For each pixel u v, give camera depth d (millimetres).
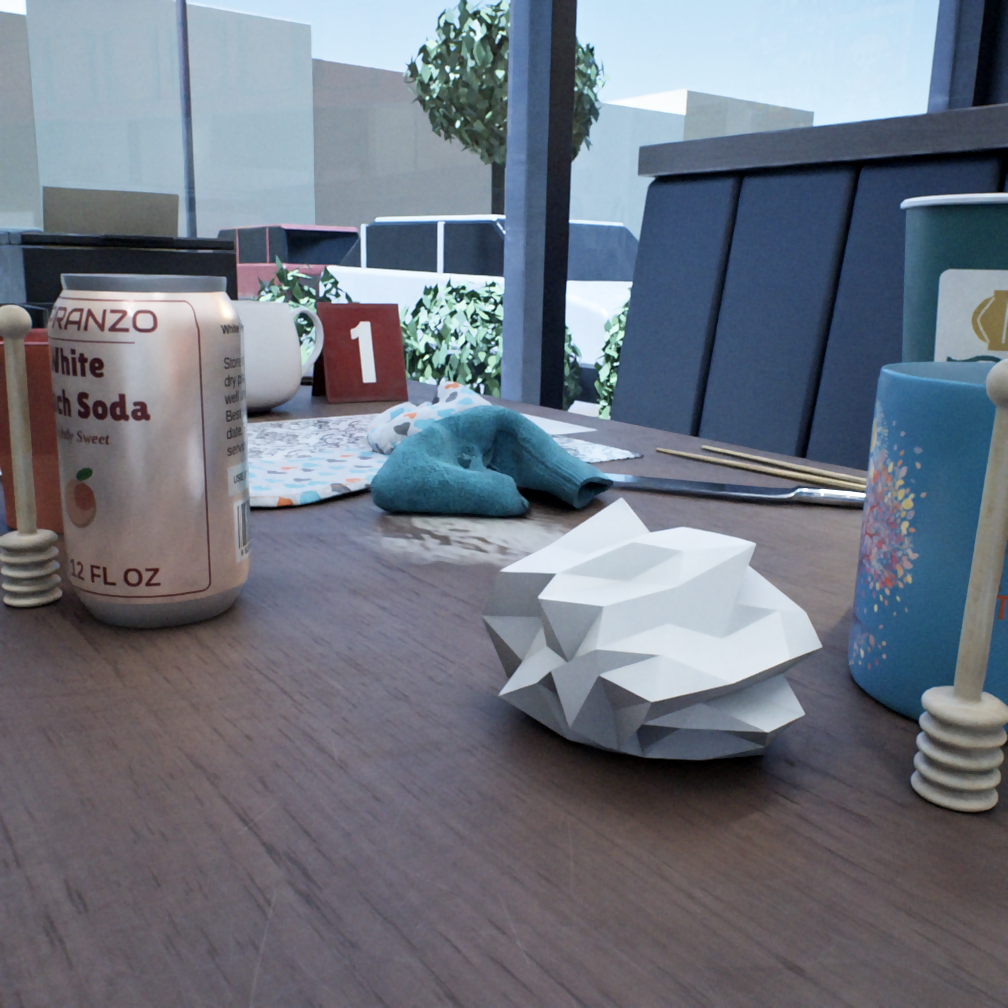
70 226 934
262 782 253
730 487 587
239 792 248
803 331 1287
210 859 220
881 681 304
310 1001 179
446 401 679
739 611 252
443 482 512
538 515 533
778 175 1328
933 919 206
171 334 331
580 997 181
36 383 435
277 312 839
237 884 212
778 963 191
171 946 192
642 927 201
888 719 298
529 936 197
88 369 330
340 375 940
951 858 227
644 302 1518
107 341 327
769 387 1327
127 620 355
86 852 222
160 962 188
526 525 510
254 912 203
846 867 223
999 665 277
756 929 201
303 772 259
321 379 977
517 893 211
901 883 218
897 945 197
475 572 431
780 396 1313
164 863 218
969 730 243
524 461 549
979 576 240
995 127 1078
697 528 514
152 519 342
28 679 311
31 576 371
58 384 340
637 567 262
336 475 580
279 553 452
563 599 258
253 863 219
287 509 532
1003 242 389
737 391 1370
